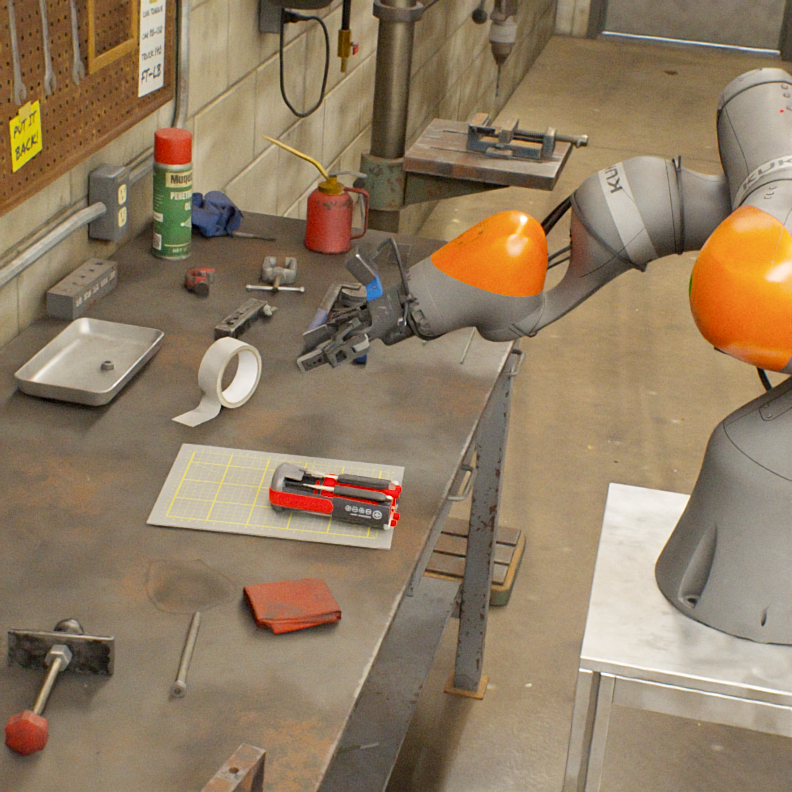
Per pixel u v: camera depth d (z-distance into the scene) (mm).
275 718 1739
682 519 1966
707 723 3370
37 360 2417
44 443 2255
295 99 4019
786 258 1769
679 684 1820
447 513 2468
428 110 5735
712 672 1823
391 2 3339
